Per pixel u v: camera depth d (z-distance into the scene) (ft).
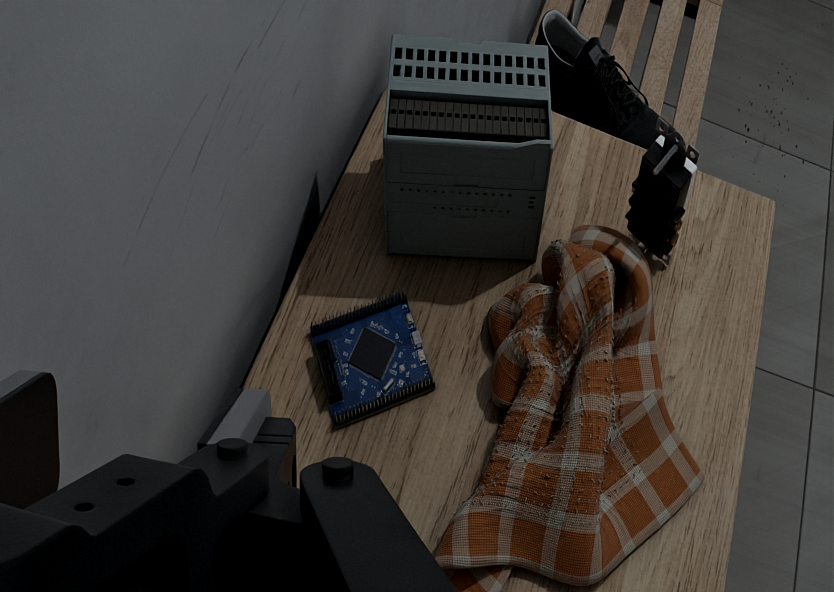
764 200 2.280
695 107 4.382
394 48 1.871
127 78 1.146
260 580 0.388
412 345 1.829
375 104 2.352
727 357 1.983
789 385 5.049
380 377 1.764
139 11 1.141
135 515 0.292
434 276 1.951
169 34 1.236
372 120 2.170
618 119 3.975
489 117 1.840
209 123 1.430
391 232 1.906
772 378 5.056
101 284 1.177
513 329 1.822
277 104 1.704
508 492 1.592
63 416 1.125
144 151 1.234
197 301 1.518
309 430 1.675
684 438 1.843
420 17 2.587
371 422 1.717
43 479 0.486
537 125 1.848
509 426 1.708
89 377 1.183
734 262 2.145
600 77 3.959
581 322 1.848
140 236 1.269
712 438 1.855
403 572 0.316
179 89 1.303
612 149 2.278
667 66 4.511
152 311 1.352
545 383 1.751
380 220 2.005
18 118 0.919
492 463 1.683
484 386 1.821
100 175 1.124
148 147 1.243
